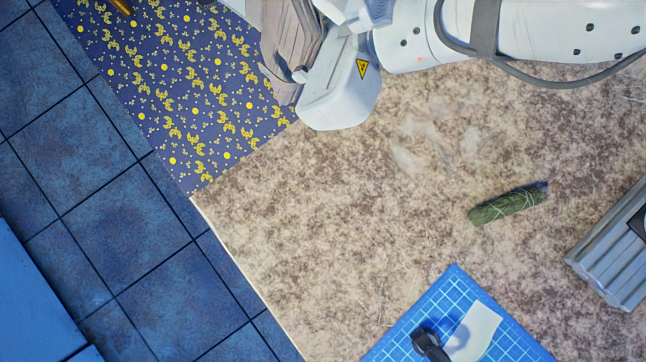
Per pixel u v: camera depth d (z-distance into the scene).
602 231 0.592
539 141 0.625
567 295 0.614
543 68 0.631
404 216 0.620
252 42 0.632
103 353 1.494
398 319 0.613
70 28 0.634
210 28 0.633
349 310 0.613
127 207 1.520
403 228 0.619
